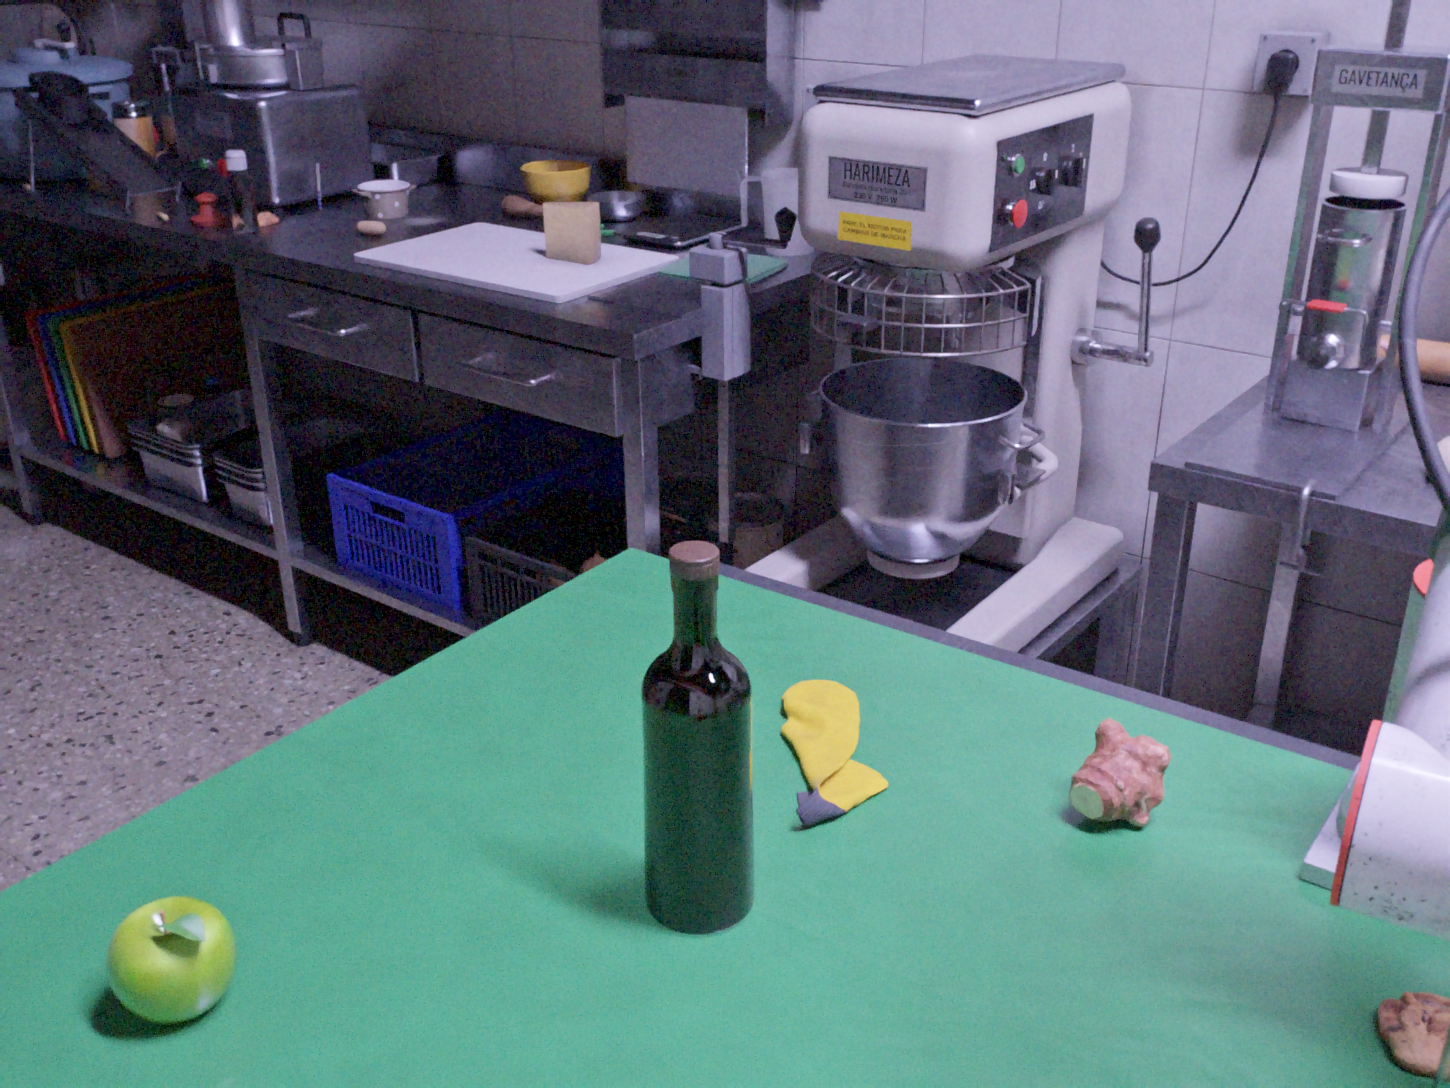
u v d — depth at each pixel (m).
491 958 0.998
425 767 1.213
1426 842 0.556
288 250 2.682
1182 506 1.780
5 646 3.135
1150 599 1.851
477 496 3.242
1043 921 1.030
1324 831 1.095
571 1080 0.897
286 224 2.884
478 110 3.195
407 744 1.246
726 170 2.736
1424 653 0.607
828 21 2.589
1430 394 1.992
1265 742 1.246
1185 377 2.409
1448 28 2.007
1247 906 1.044
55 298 4.622
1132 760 1.116
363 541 2.890
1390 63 1.660
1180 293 2.365
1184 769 1.204
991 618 2.215
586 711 1.293
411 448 3.036
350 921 1.035
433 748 1.240
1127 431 2.506
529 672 1.358
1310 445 1.795
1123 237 2.391
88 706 2.904
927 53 2.493
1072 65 2.212
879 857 1.098
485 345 2.393
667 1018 0.945
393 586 2.877
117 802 2.601
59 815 2.567
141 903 1.055
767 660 1.375
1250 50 2.173
